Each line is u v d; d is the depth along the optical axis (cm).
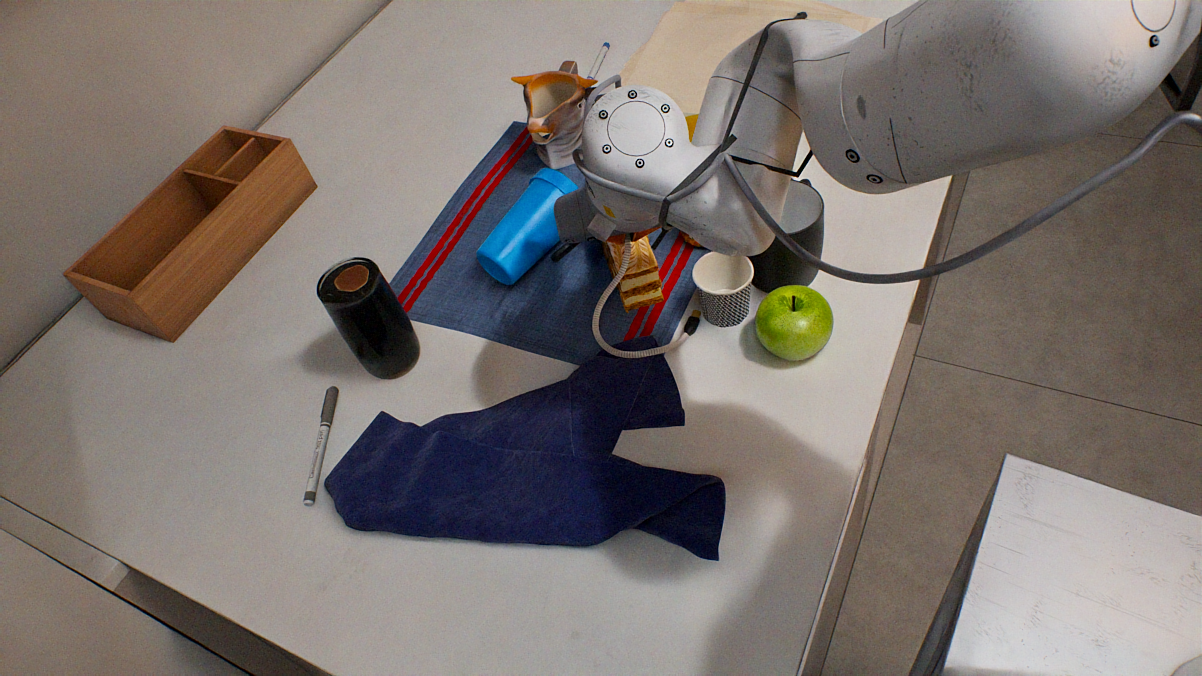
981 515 81.8
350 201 109.1
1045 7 29.8
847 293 85.0
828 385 78.3
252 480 82.8
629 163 54.4
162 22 107.1
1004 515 73.6
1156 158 212.3
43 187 98.7
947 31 33.4
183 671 90.0
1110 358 177.9
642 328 86.6
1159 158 212.1
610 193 58.1
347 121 121.5
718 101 55.7
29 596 71.5
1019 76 30.9
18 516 85.0
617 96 55.1
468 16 135.1
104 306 98.4
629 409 77.7
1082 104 30.6
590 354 85.6
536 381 84.7
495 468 77.1
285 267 102.9
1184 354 175.5
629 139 54.5
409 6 140.8
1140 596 67.5
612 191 57.4
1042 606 68.3
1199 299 183.5
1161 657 64.4
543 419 78.1
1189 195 202.7
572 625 67.9
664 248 93.5
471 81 122.6
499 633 68.5
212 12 113.2
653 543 71.2
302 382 90.1
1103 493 73.4
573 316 89.3
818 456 73.8
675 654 65.0
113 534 81.5
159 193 103.9
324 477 81.6
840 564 116.6
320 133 120.7
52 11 94.8
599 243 95.8
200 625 91.3
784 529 70.0
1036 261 197.9
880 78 37.3
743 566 68.6
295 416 87.2
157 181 112.0
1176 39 30.6
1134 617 66.5
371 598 72.5
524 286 93.5
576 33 126.1
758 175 54.0
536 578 71.0
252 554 77.4
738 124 54.4
